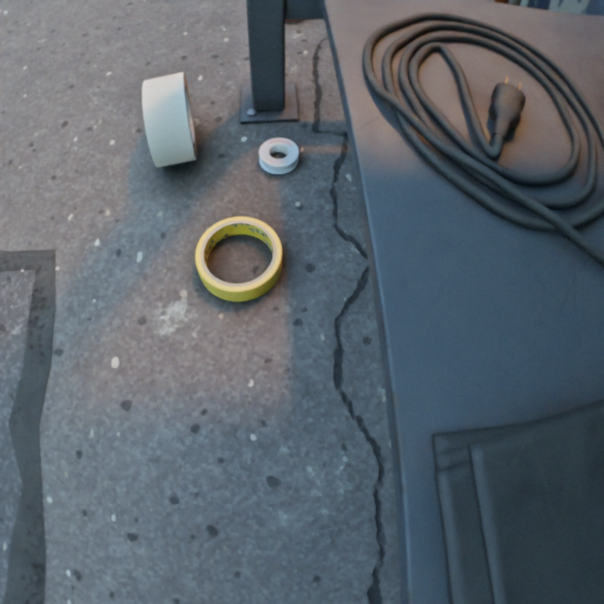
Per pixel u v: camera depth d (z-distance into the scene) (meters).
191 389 0.490
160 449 0.463
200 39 0.730
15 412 0.470
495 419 0.260
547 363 0.274
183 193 0.589
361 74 0.376
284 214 0.577
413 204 0.320
